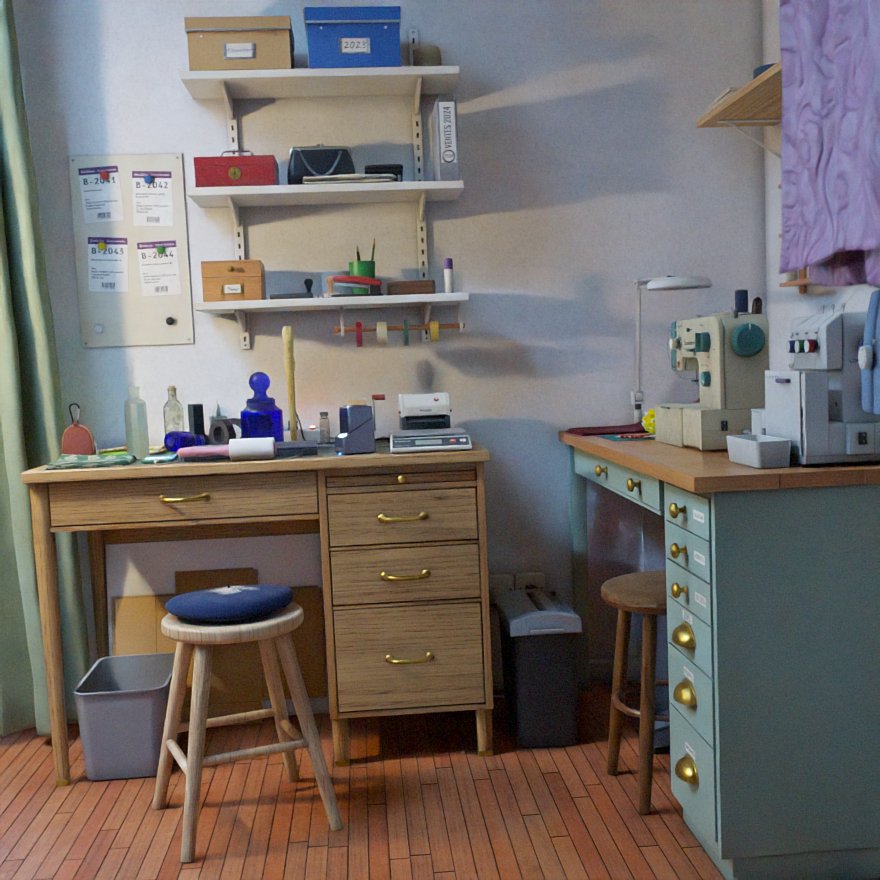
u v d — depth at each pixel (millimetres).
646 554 3283
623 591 2368
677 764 2146
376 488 2637
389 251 3140
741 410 2350
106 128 3046
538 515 3245
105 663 2945
